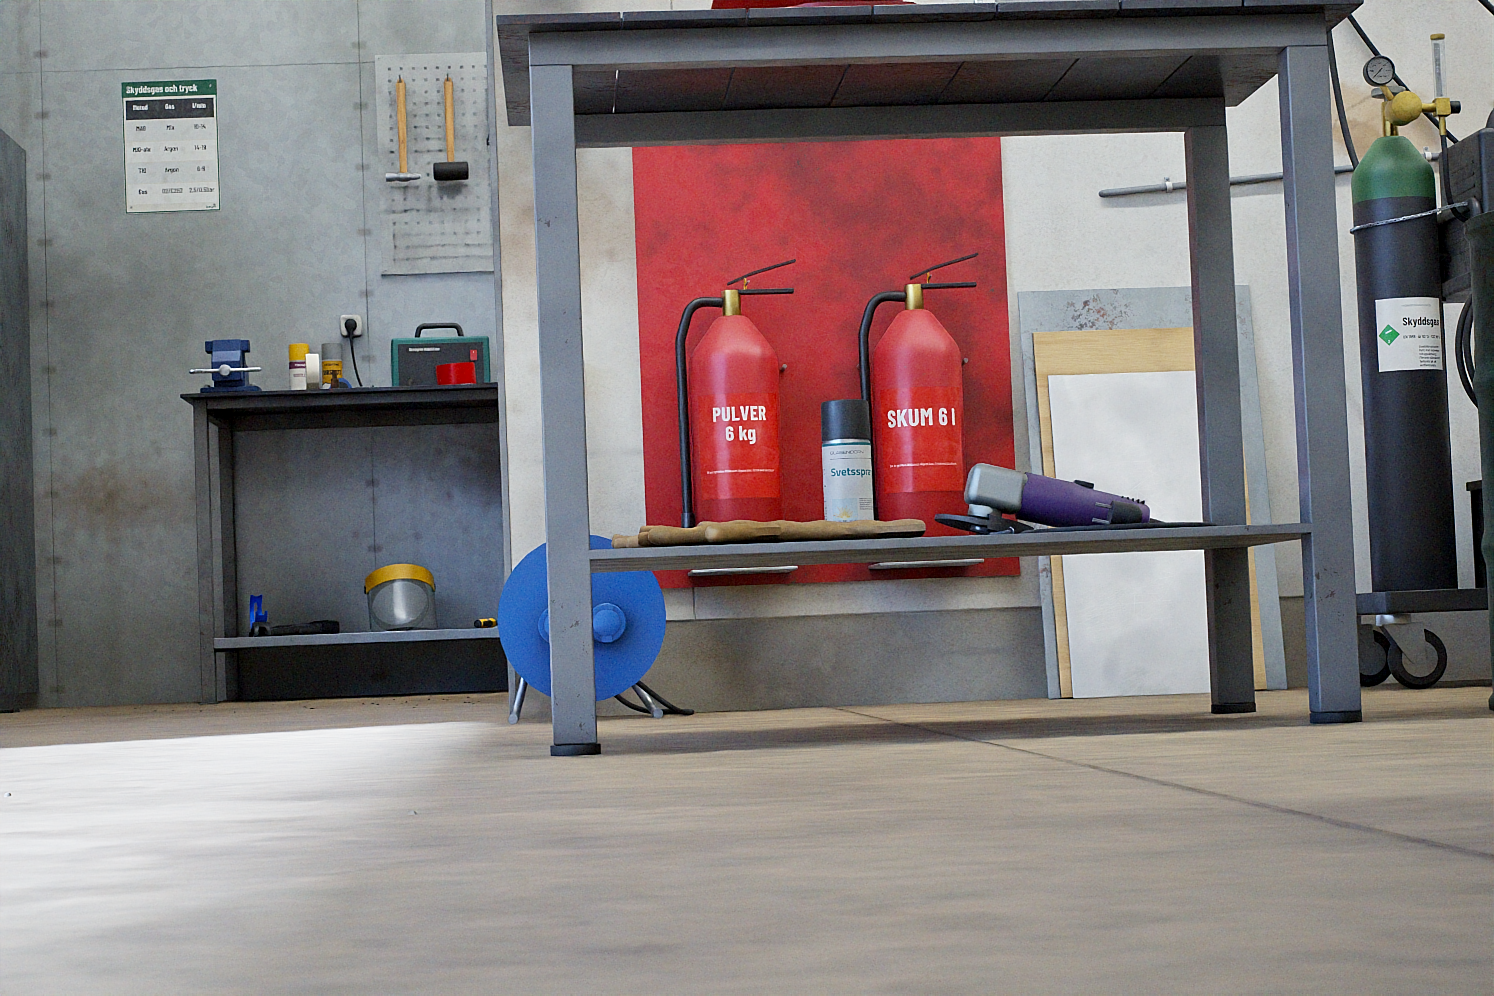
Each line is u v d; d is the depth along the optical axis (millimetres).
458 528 9090
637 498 5108
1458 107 4795
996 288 5156
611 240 5130
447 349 8849
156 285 9072
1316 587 3326
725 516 4937
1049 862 1502
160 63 9111
